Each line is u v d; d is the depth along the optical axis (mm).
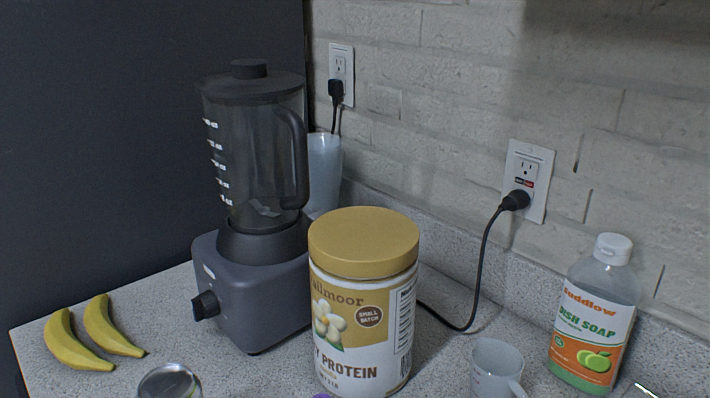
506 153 718
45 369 665
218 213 954
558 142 645
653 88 545
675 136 539
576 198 648
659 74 535
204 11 805
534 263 719
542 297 716
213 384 640
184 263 901
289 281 666
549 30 615
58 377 652
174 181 870
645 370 626
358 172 1000
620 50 558
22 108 681
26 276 758
